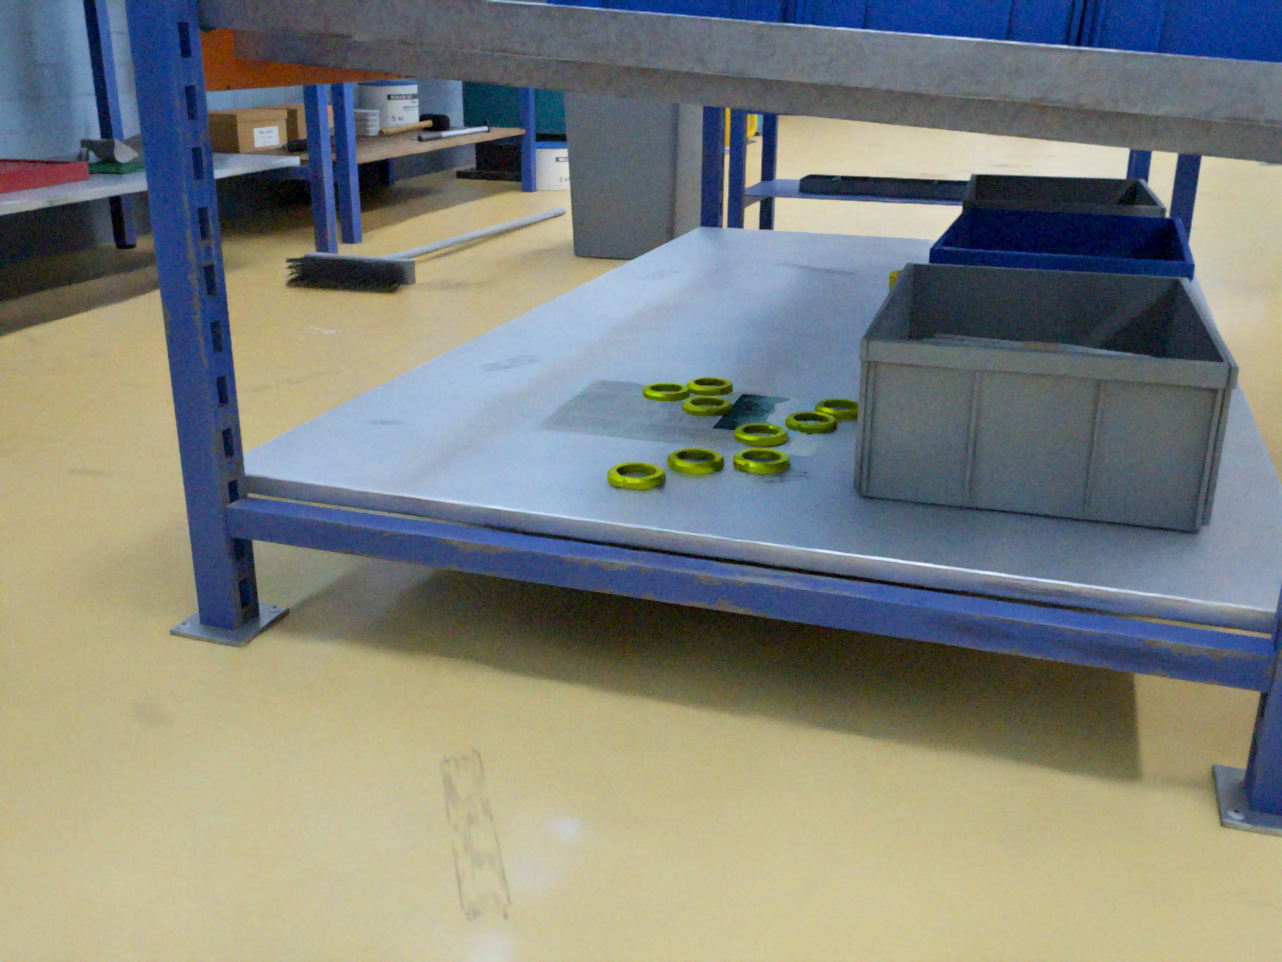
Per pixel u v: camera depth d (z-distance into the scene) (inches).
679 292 79.13
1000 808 37.06
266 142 140.50
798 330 69.37
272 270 117.64
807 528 41.91
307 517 44.74
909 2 35.16
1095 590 37.69
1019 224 73.38
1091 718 41.93
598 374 60.34
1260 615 36.36
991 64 34.21
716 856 34.83
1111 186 89.43
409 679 44.17
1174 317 53.62
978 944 31.54
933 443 43.31
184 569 52.98
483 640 47.01
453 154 202.38
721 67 36.57
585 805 37.08
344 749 39.88
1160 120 35.52
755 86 38.84
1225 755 39.84
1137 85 33.22
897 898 33.20
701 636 47.42
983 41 34.10
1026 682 44.22
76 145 126.32
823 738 40.65
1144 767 39.16
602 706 42.49
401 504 44.85
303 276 111.40
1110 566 39.09
